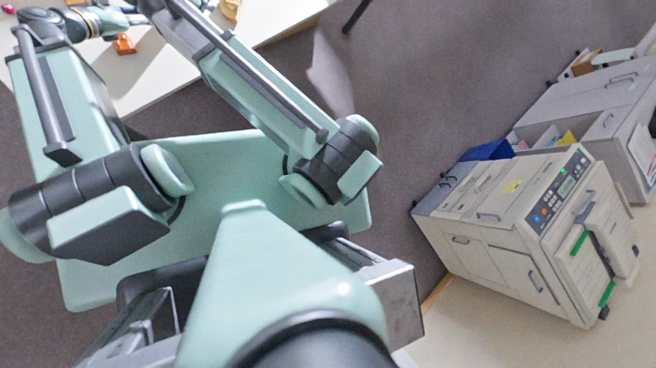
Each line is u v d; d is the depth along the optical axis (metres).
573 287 1.165
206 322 0.092
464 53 2.326
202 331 0.088
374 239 1.908
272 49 1.666
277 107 0.443
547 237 1.149
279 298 0.099
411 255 2.030
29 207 0.290
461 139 2.276
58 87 0.387
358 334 0.093
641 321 1.248
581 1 3.078
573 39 2.995
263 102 0.443
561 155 1.433
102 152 0.340
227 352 0.081
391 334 0.362
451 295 1.975
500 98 2.491
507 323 1.578
